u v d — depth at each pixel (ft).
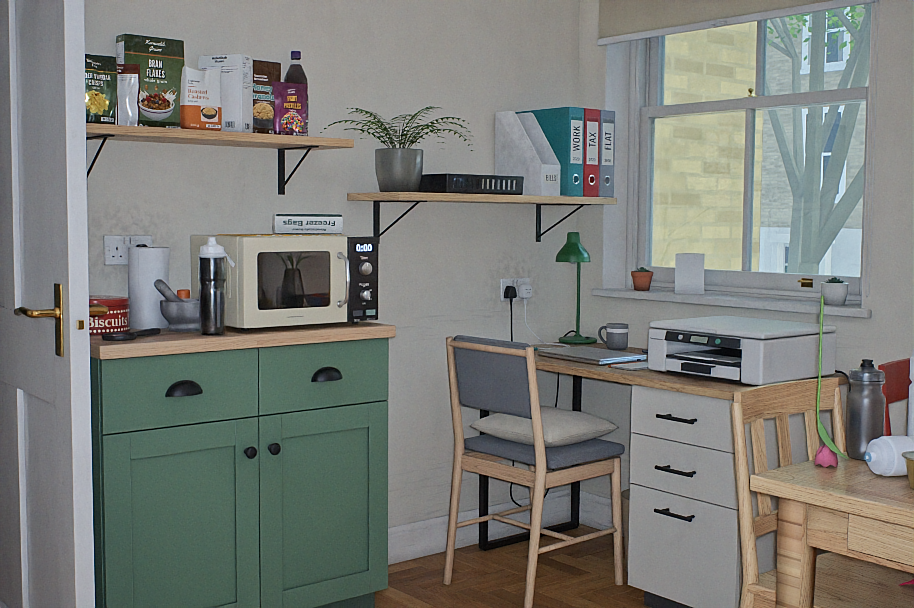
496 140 13.164
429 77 12.521
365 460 10.604
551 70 13.737
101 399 8.877
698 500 10.457
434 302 12.778
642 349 13.192
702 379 10.753
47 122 7.515
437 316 12.820
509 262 13.490
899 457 6.470
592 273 14.006
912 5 10.537
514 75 13.347
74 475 7.238
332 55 11.675
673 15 12.742
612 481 11.798
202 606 9.582
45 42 7.484
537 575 12.208
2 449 8.802
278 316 9.950
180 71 10.346
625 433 13.680
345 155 11.862
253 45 11.071
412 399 12.662
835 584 7.503
